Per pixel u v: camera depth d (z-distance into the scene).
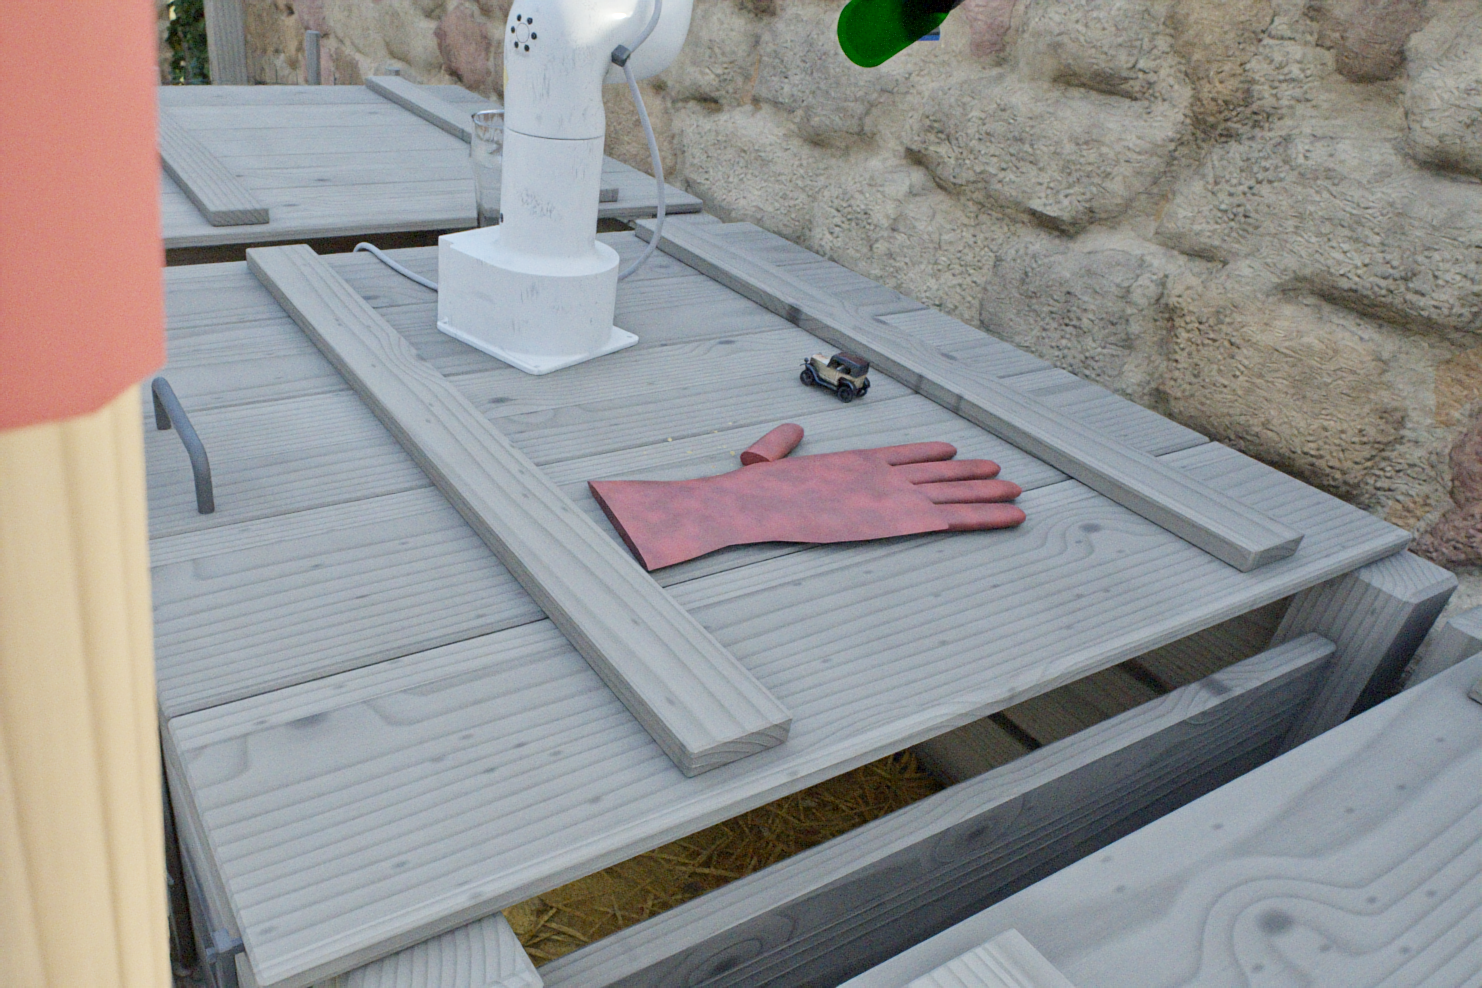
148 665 0.102
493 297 0.866
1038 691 0.580
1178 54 0.937
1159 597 0.656
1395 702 0.585
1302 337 0.883
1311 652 0.748
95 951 0.106
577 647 0.558
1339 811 0.507
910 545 0.683
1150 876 0.462
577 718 0.516
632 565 0.602
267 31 3.205
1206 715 0.694
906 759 1.185
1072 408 0.900
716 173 1.507
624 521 0.659
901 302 1.100
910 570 0.658
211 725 0.490
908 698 0.551
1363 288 0.838
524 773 0.482
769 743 0.506
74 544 0.084
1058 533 0.714
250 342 0.867
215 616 0.559
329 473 0.697
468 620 0.575
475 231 0.924
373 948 0.403
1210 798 0.507
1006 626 0.615
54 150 0.068
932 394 0.885
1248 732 0.754
